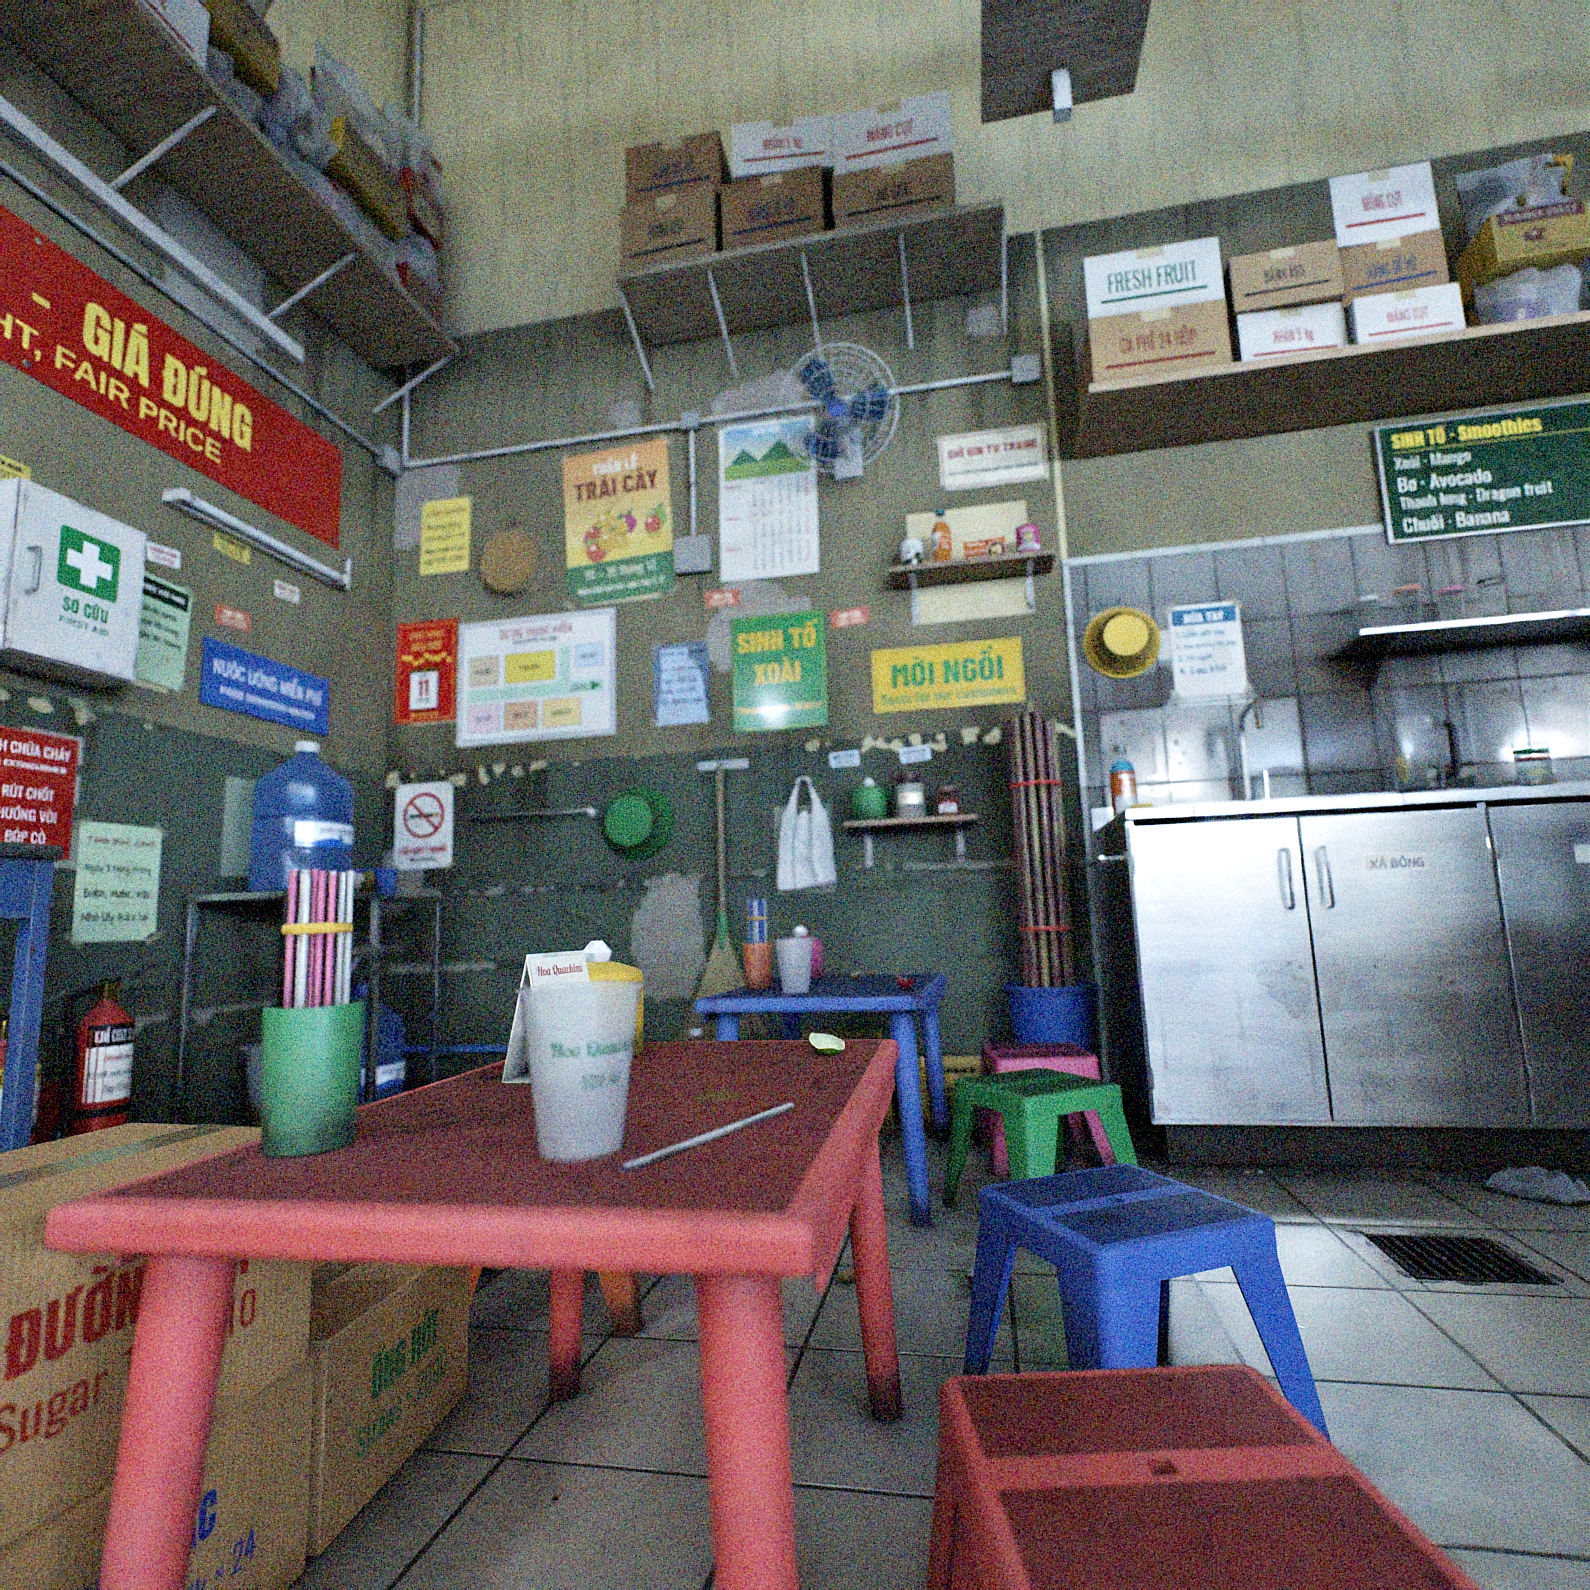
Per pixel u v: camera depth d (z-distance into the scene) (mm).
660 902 2999
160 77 2199
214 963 2501
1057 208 3045
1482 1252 1494
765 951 2081
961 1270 1499
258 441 2777
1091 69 2118
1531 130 2758
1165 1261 921
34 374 2106
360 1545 874
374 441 3342
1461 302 2397
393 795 3266
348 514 3173
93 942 2163
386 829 3255
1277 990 2024
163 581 2416
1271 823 2073
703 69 3419
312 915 686
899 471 3034
